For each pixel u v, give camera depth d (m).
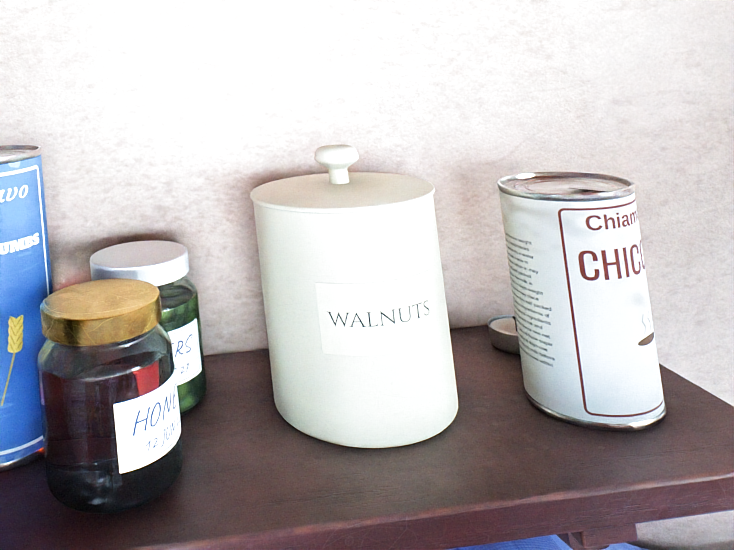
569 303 0.385
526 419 0.394
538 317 0.398
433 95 0.542
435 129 0.540
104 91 0.522
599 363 0.379
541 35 0.552
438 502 0.329
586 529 0.328
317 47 0.537
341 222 0.381
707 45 0.563
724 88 0.561
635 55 0.557
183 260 0.443
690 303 0.546
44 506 0.347
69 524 0.332
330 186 0.424
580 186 0.410
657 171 0.552
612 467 0.345
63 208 0.514
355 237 0.380
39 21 0.522
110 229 0.515
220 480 0.358
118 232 0.515
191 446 0.392
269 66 0.533
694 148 0.556
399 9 0.545
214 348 0.515
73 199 0.515
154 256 0.445
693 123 0.557
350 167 0.533
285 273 0.399
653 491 0.331
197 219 0.521
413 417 0.376
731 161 0.557
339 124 0.534
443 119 0.541
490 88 0.546
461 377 0.449
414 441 0.375
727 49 0.564
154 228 0.518
